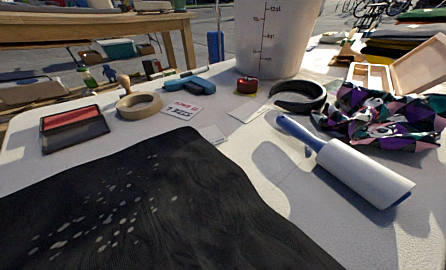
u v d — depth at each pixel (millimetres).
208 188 188
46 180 205
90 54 3413
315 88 463
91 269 135
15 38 1100
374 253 195
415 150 297
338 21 7105
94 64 3191
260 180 271
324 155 263
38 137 368
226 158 231
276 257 139
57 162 311
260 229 156
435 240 207
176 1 1516
